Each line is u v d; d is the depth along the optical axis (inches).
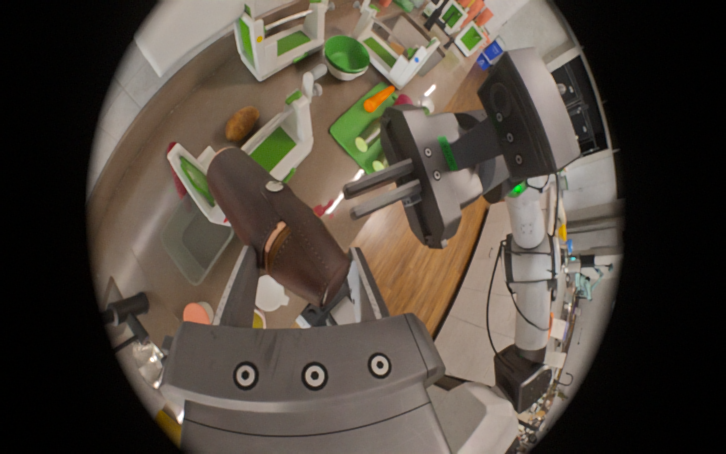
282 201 4.29
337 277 4.01
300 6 17.71
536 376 7.72
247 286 3.22
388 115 6.17
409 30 31.78
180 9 4.92
